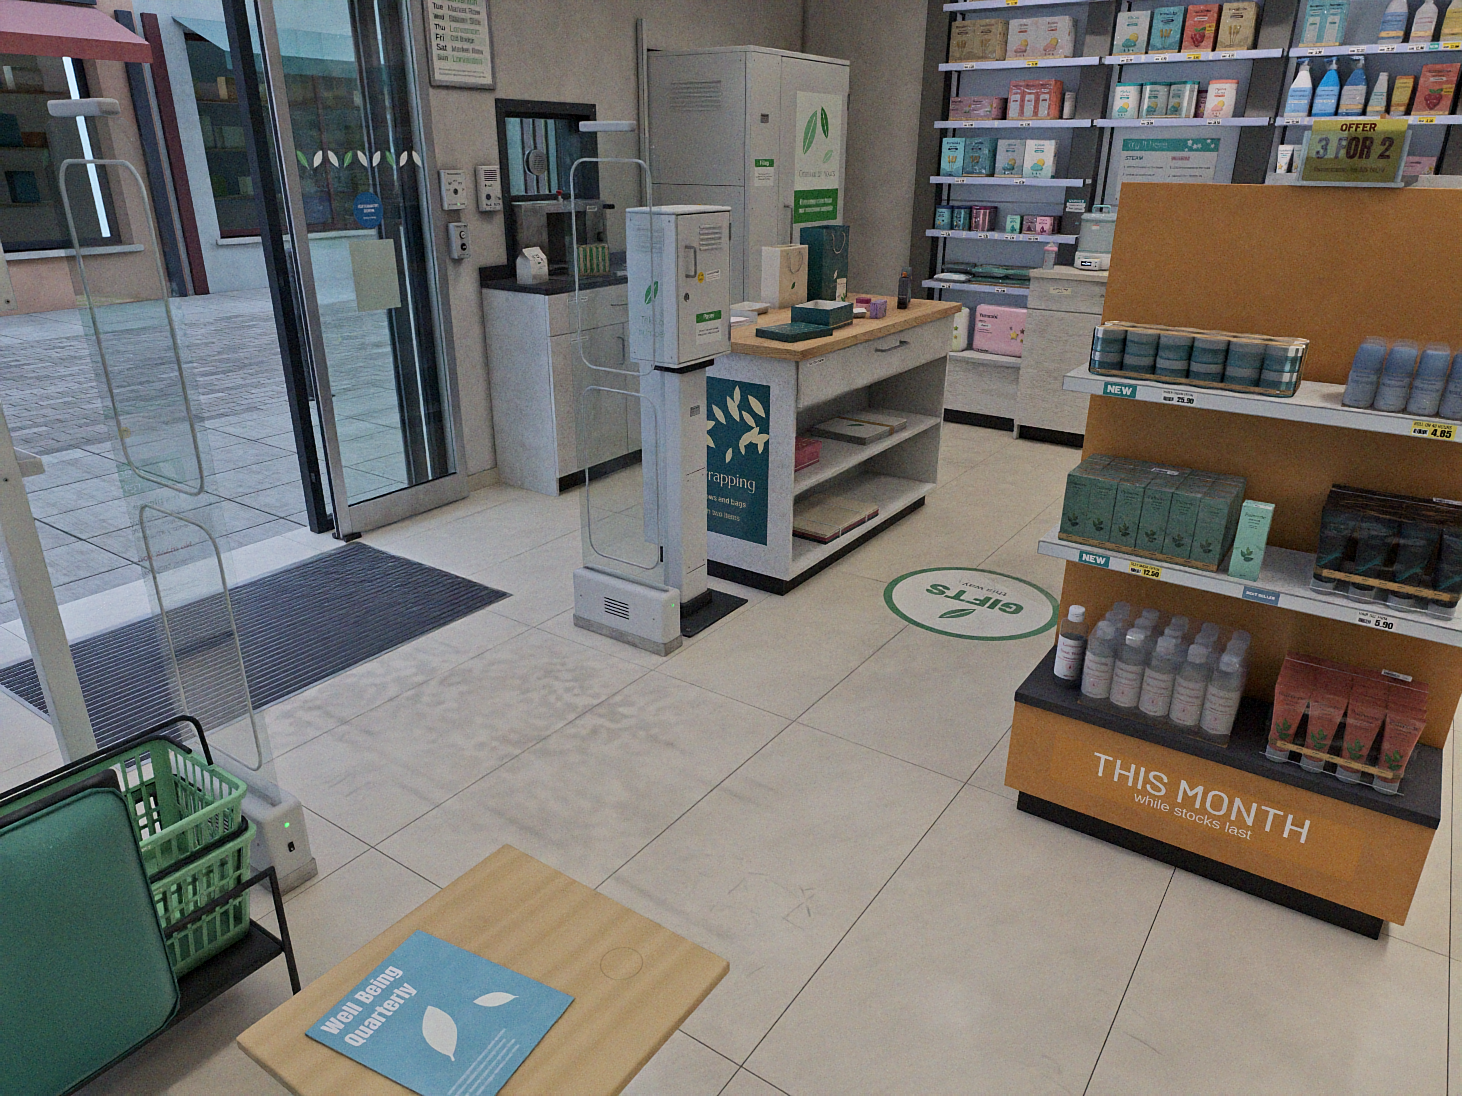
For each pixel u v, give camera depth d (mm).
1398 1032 1760
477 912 1438
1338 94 4357
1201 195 1948
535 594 3474
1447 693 1973
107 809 989
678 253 2782
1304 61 4443
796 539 3709
